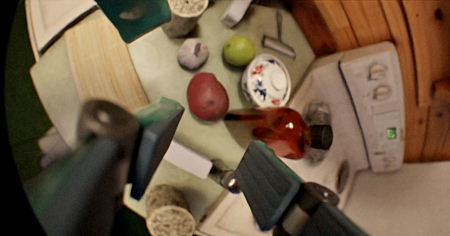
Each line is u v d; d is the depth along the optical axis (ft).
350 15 1.441
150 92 0.720
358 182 2.445
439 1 0.687
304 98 1.633
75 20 0.355
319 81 1.793
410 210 1.310
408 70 1.367
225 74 1.076
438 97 1.179
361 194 2.195
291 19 1.733
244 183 0.213
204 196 0.818
